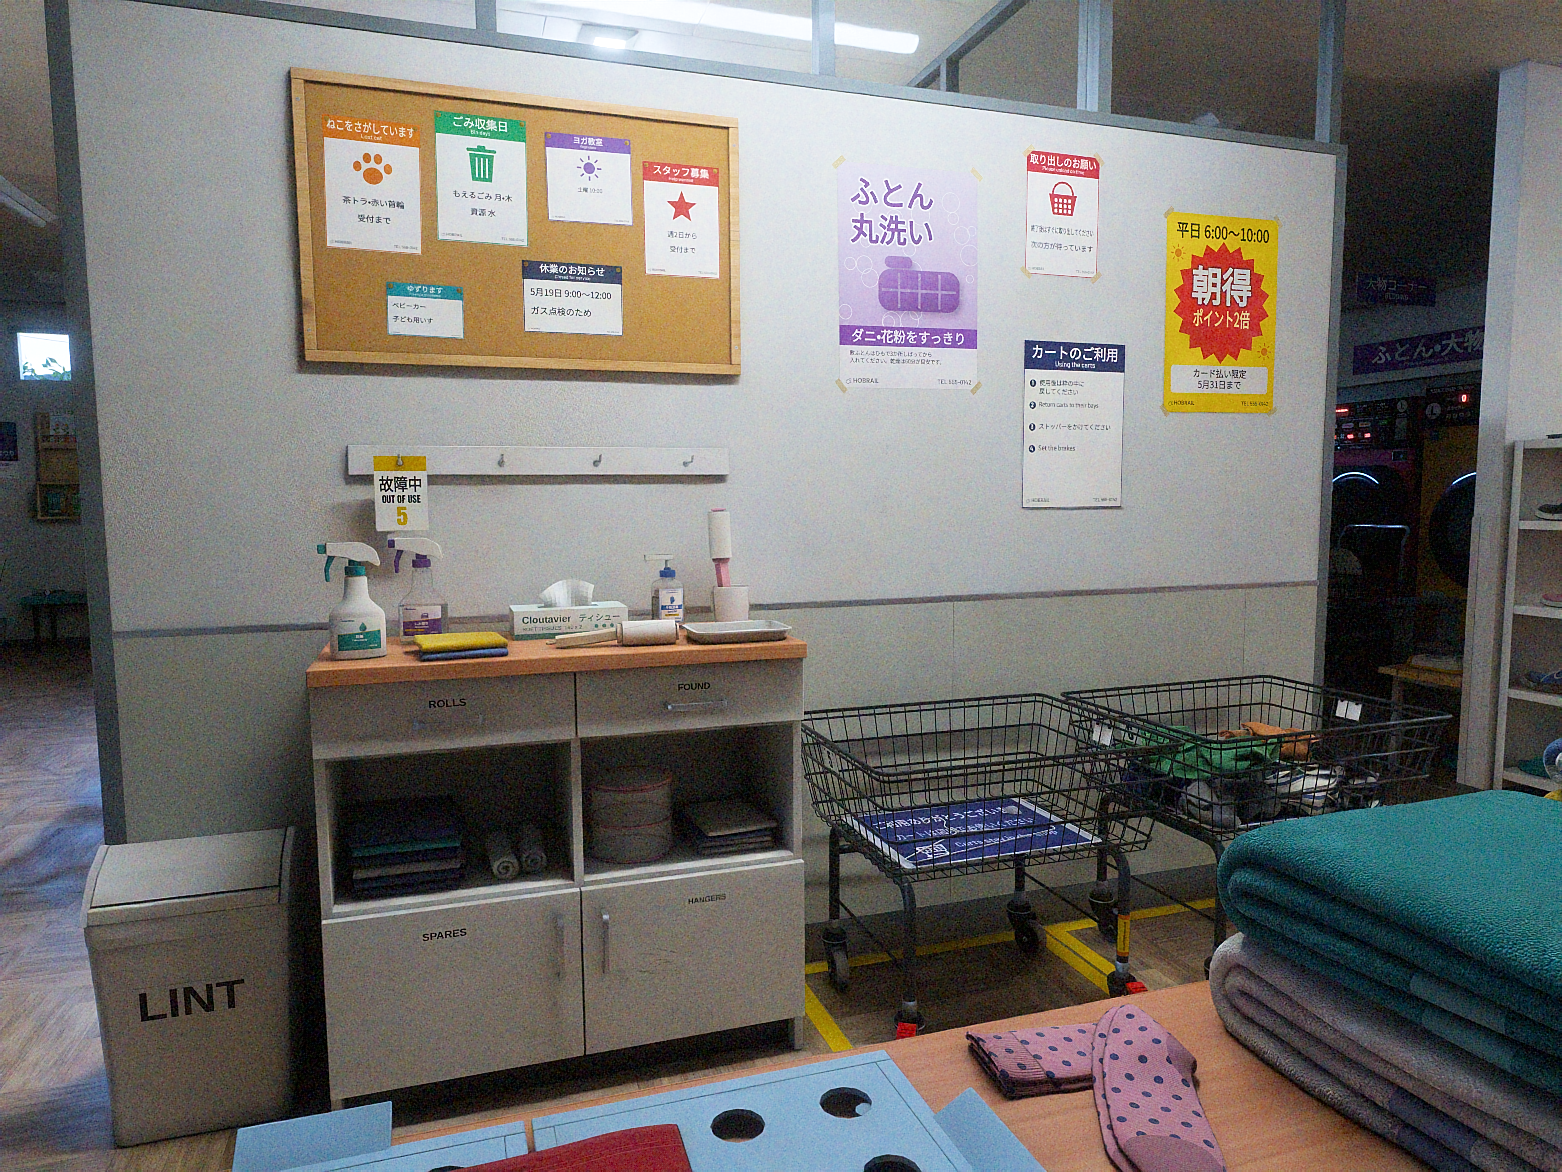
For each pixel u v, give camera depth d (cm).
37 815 368.1
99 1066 206.2
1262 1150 58.0
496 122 209.0
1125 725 236.1
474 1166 54.1
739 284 227.6
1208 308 270.1
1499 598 362.5
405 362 207.0
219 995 181.8
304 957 212.3
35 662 705.2
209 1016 181.8
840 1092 62.2
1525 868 61.5
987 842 217.1
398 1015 182.7
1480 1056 53.8
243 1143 55.6
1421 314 762.6
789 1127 58.3
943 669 254.3
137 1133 180.6
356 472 206.3
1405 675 398.6
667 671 192.9
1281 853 65.8
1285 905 65.0
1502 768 365.1
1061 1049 67.0
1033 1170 52.7
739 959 202.9
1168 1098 61.6
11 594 771.7
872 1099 60.9
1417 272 687.2
